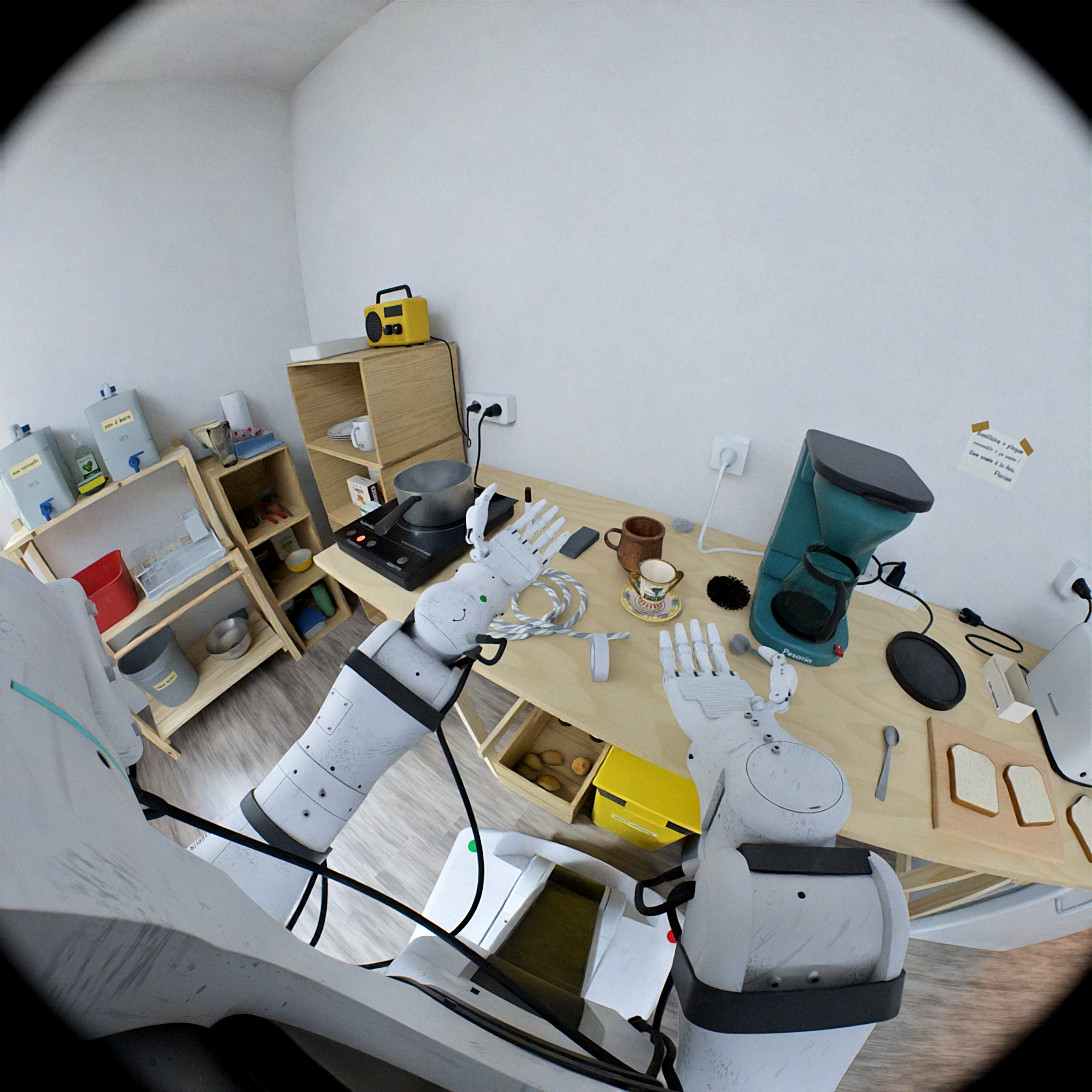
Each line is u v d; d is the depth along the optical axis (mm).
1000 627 545
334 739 252
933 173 269
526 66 467
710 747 226
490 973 124
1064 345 259
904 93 203
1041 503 402
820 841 129
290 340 1323
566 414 971
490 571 415
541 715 1164
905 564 604
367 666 286
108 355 701
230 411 1124
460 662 389
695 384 754
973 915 314
